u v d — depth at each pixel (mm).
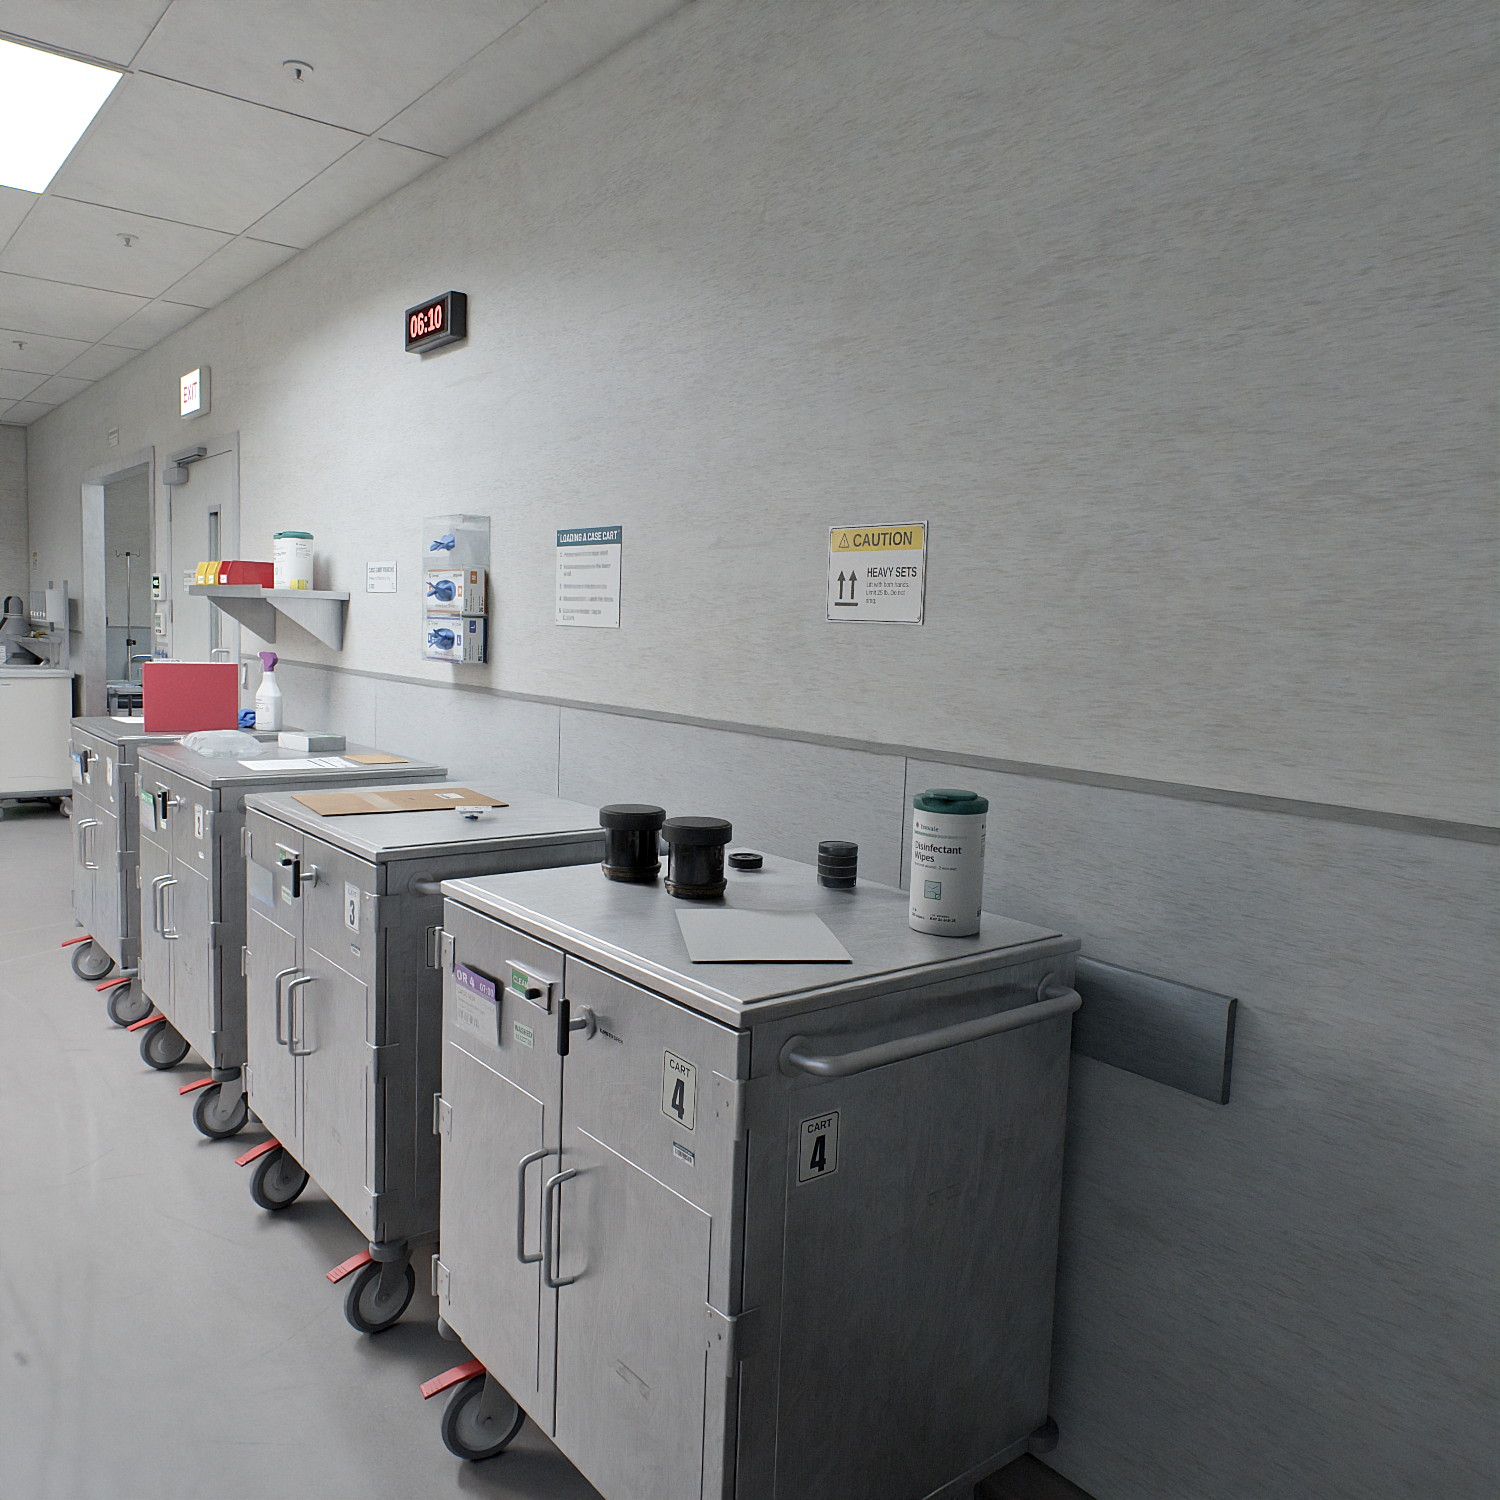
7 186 3859
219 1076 3169
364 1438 2119
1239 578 1654
